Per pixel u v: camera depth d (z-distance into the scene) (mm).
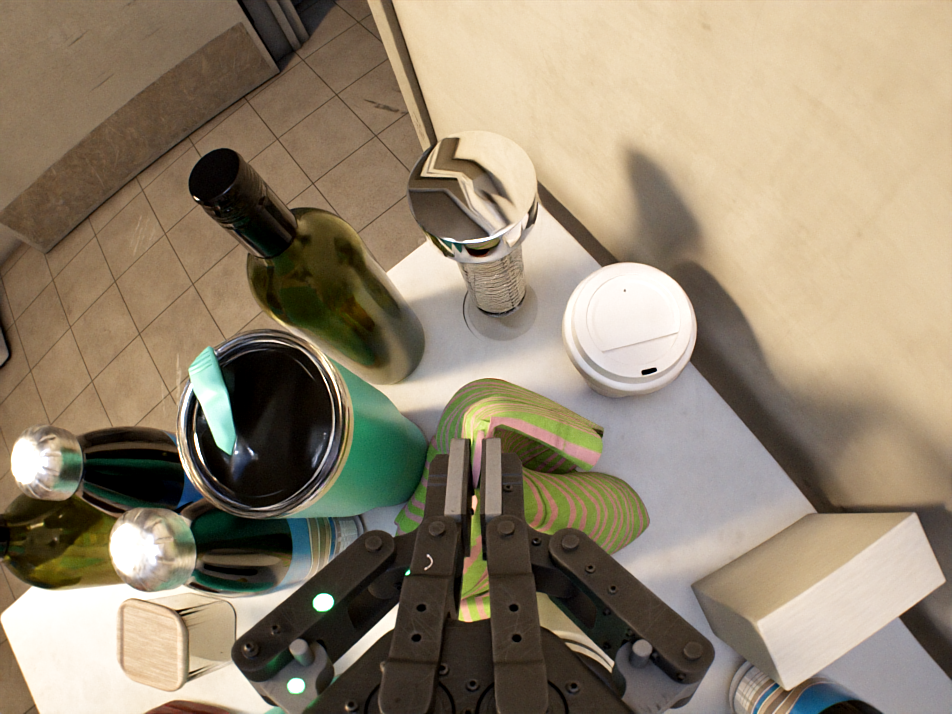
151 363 1360
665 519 459
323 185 1428
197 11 1206
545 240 532
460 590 174
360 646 458
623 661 137
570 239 530
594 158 431
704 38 239
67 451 263
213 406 274
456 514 176
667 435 476
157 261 1436
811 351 344
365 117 1469
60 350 1411
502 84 471
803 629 274
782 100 226
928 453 284
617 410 486
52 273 1486
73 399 1366
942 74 147
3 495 1321
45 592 498
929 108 160
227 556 279
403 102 1467
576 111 400
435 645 132
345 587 153
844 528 342
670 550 452
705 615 428
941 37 140
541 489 270
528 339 511
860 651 404
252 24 1392
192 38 1265
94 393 1361
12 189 1245
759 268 339
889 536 279
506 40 405
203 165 241
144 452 324
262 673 131
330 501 287
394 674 123
